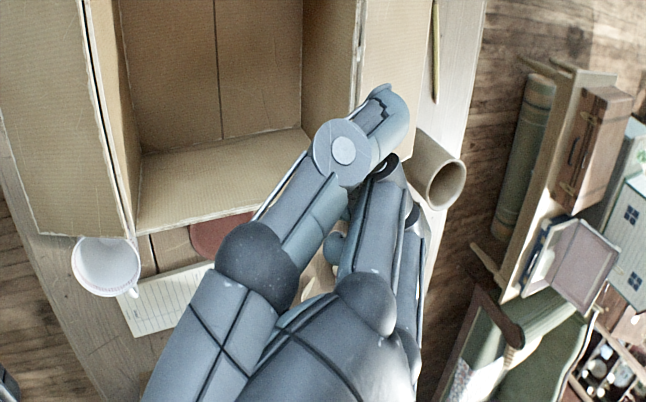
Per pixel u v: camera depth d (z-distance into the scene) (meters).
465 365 2.501
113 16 0.269
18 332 1.382
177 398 0.081
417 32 0.314
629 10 1.952
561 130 1.498
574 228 1.867
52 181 0.245
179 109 0.369
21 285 1.291
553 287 2.056
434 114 0.508
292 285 0.103
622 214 1.689
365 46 0.275
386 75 0.307
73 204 0.256
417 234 0.153
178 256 0.459
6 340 1.371
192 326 0.090
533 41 1.735
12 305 1.311
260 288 0.097
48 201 0.254
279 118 0.419
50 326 1.443
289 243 0.103
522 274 1.972
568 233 1.910
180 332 0.091
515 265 1.915
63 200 0.254
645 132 1.662
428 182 0.440
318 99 0.366
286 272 0.101
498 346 2.361
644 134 1.586
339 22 0.291
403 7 0.287
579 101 1.441
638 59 2.279
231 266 0.098
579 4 1.736
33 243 0.368
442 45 0.457
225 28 0.347
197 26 0.336
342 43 0.293
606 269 1.747
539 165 1.718
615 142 1.487
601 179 1.590
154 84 0.346
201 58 0.353
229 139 0.404
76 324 0.444
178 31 0.331
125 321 0.475
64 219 0.264
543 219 1.798
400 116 0.123
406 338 0.112
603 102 1.313
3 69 0.198
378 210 0.124
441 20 0.438
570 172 1.569
